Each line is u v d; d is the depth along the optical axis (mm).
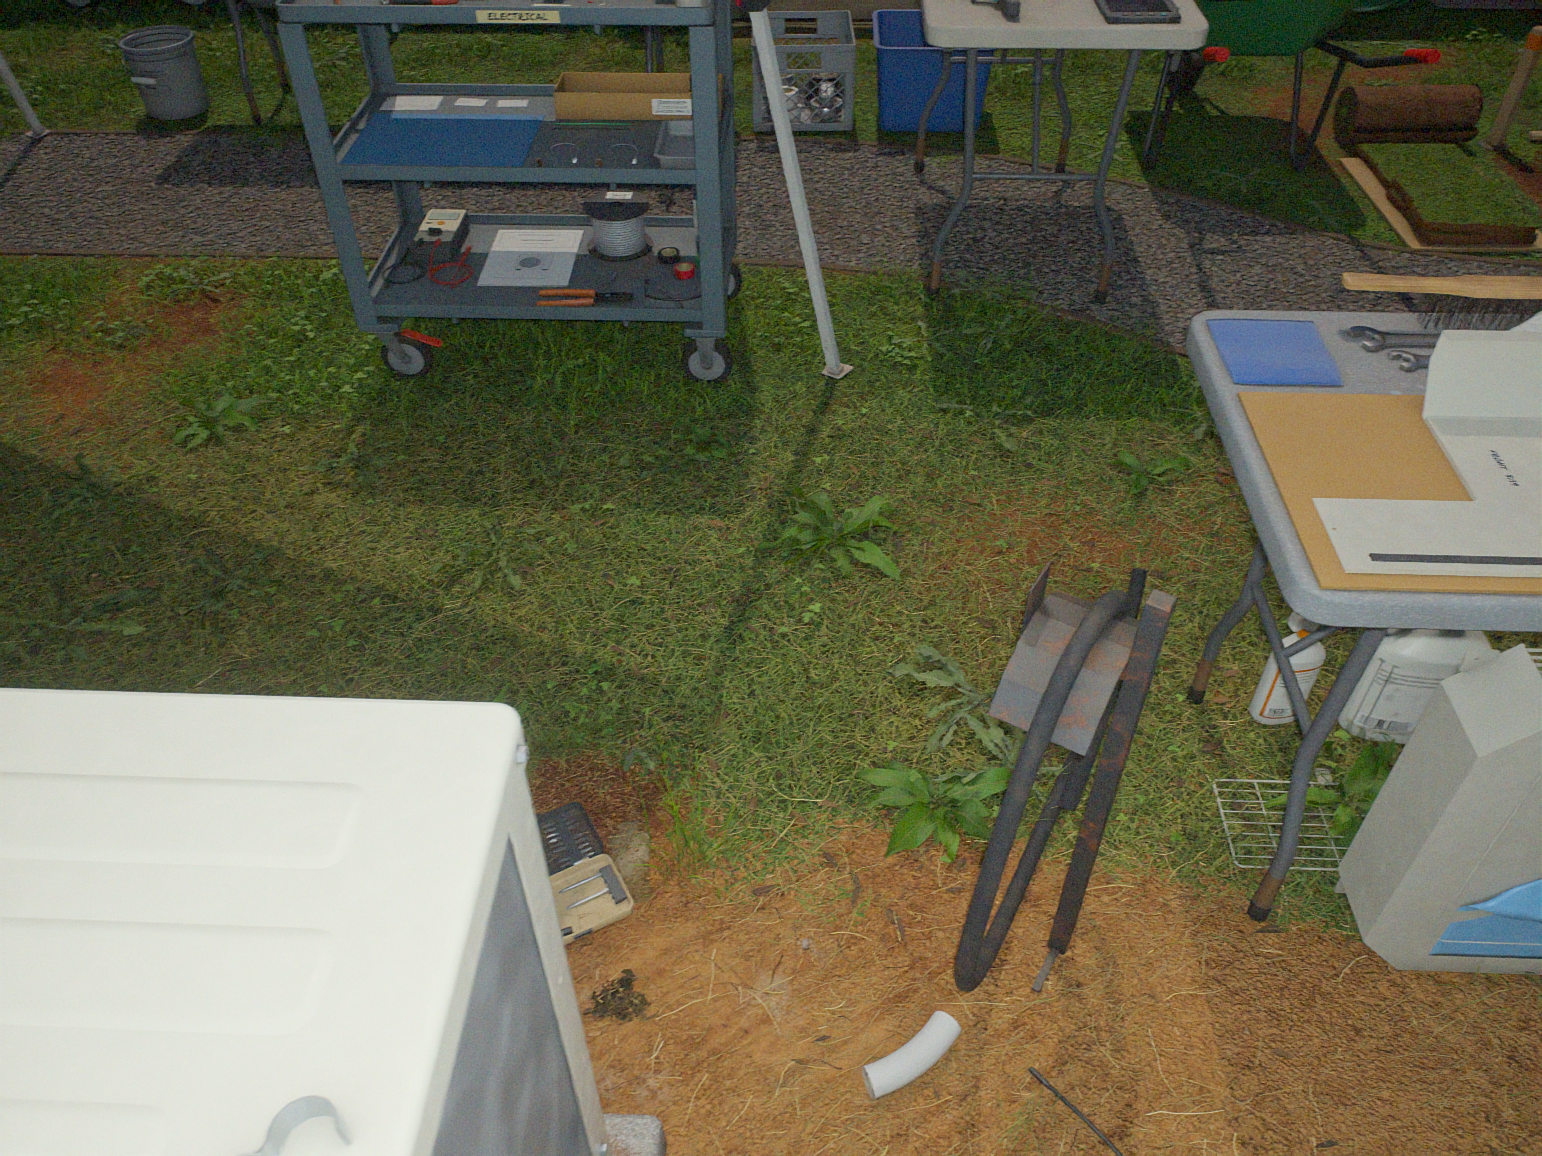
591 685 2158
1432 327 1687
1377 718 2053
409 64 4497
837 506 2582
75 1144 463
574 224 3108
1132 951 1802
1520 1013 1729
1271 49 3539
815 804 2007
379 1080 482
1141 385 2893
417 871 554
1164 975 1776
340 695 2194
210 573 2420
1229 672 2211
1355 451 1467
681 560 2451
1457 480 1424
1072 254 3396
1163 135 3652
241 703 630
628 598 2370
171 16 4932
